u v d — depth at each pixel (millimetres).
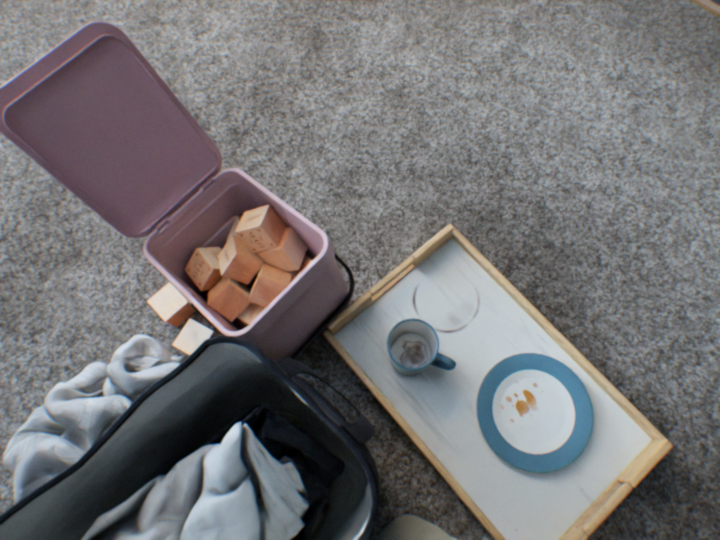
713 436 846
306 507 623
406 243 973
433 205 998
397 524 743
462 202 1000
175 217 801
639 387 875
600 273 945
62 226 998
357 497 820
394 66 1113
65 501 583
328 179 1022
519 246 966
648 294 930
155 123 739
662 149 1031
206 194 822
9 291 955
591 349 898
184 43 1145
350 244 974
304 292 741
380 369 866
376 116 1070
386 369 866
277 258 834
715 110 1060
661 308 921
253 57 1128
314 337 826
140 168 750
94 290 952
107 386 839
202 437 821
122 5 1186
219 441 674
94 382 857
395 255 965
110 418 819
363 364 870
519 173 1019
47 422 843
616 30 1135
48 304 945
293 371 609
